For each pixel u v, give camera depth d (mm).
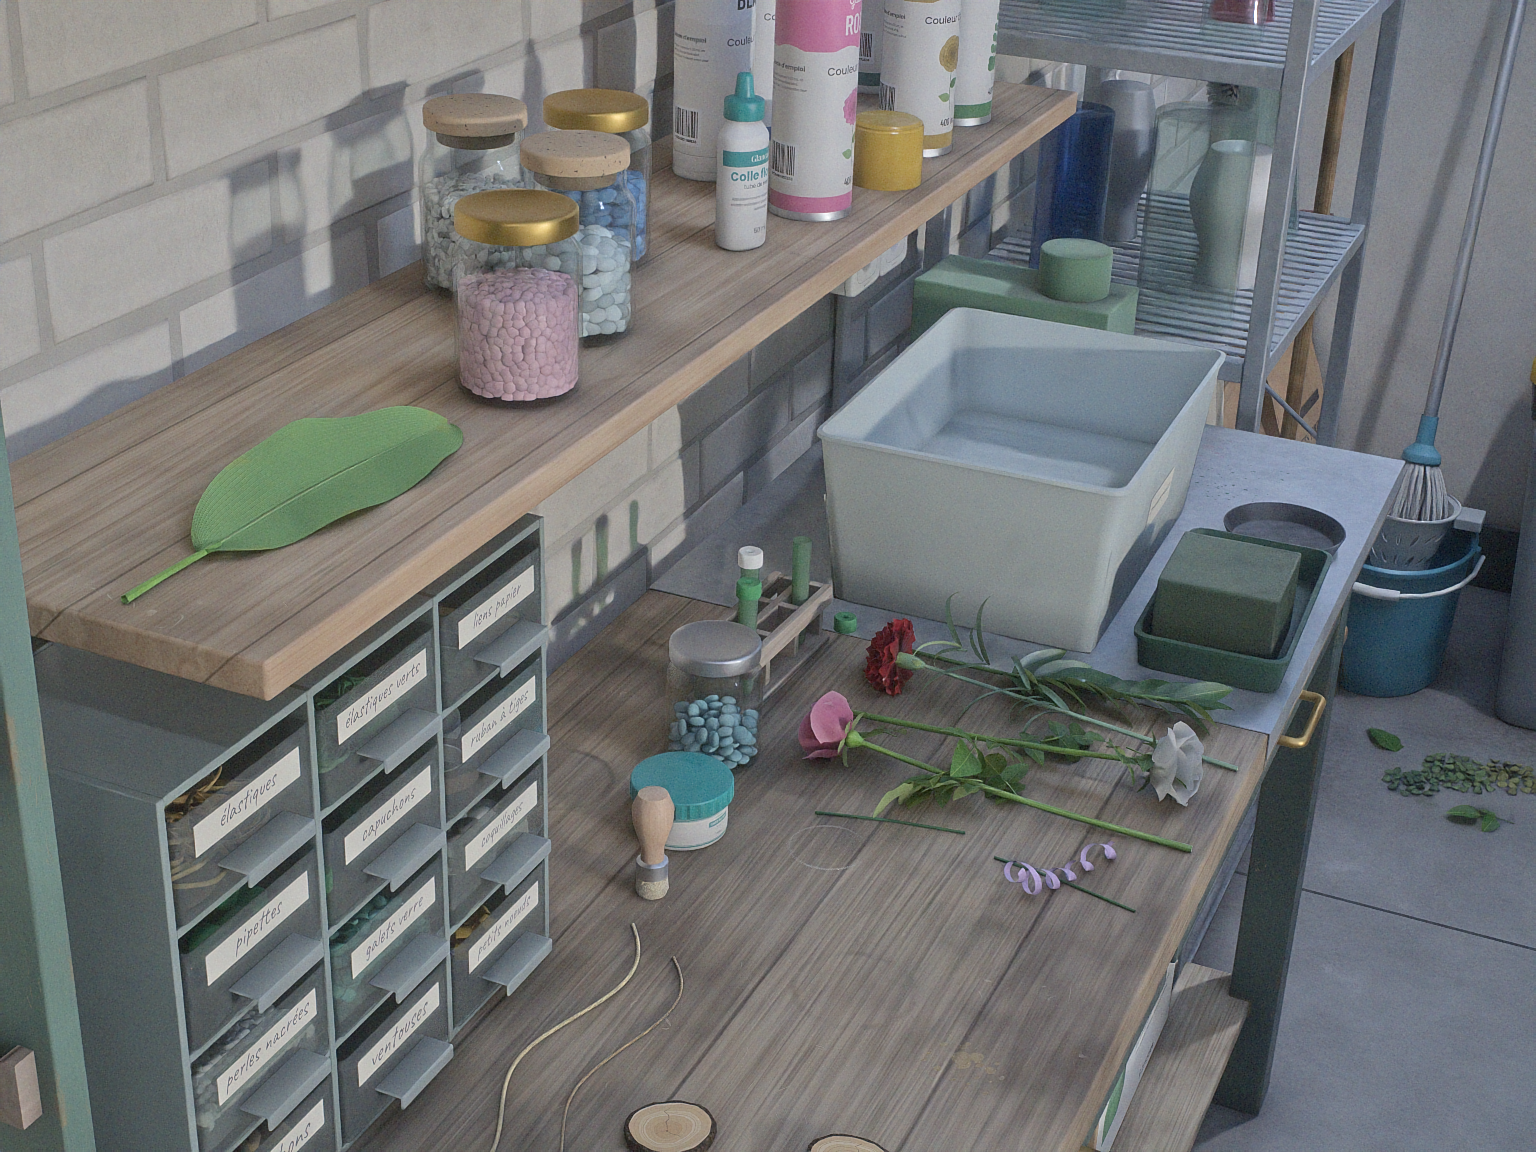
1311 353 4116
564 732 1859
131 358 1366
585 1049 1482
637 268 1603
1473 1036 2955
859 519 2045
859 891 1661
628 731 1865
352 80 1522
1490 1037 2954
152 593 1111
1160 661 1986
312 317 1486
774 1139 1407
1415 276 4037
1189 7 2645
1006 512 1977
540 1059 1471
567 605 2007
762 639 1910
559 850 1698
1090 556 1964
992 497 1975
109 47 1290
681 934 1604
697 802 1682
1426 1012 2999
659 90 1965
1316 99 3986
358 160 1548
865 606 2091
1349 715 3738
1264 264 2473
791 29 1663
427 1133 1401
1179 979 2765
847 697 1930
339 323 1477
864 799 1780
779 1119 1425
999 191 2959
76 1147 1152
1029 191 3087
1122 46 2453
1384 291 4071
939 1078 1467
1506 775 3564
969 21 1961
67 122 1269
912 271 2705
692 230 1691
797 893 1656
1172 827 1757
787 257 1638
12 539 1008
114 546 1158
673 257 1629
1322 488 2383
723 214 1635
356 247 1572
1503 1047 2936
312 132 1496
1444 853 3360
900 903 1649
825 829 1737
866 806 1770
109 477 1237
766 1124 1420
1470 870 3320
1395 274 4051
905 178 1806
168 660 1075
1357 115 3968
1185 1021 2688
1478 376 4061
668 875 1672
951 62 1878
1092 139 2874
